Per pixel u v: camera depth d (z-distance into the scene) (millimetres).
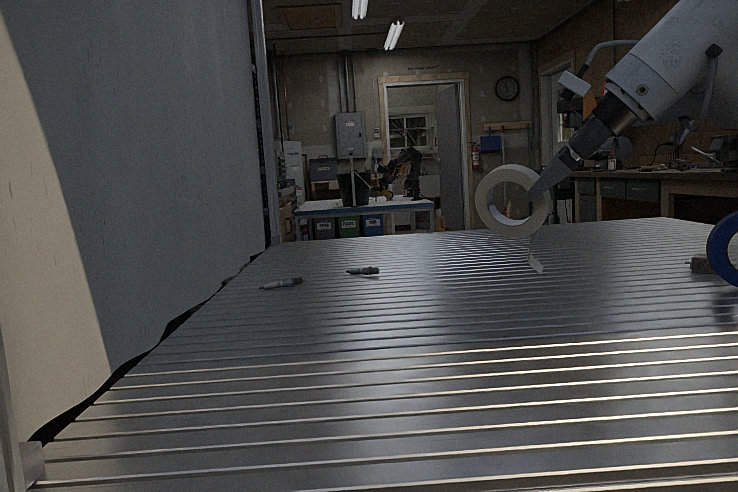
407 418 513
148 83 890
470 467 424
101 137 695
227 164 1312
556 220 5537
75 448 497
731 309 787
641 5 4771
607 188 4271
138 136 817
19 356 518
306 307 960
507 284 1043
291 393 589
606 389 548
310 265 1392
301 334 802
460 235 1774
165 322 894
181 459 465
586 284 995
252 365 684
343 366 660
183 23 1049
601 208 4430
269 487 415
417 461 438
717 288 908
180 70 1007
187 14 1091
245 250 1486
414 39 6733
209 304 1035
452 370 625
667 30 624
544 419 494
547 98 7232
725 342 657
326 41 6539
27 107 543
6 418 411
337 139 7194
